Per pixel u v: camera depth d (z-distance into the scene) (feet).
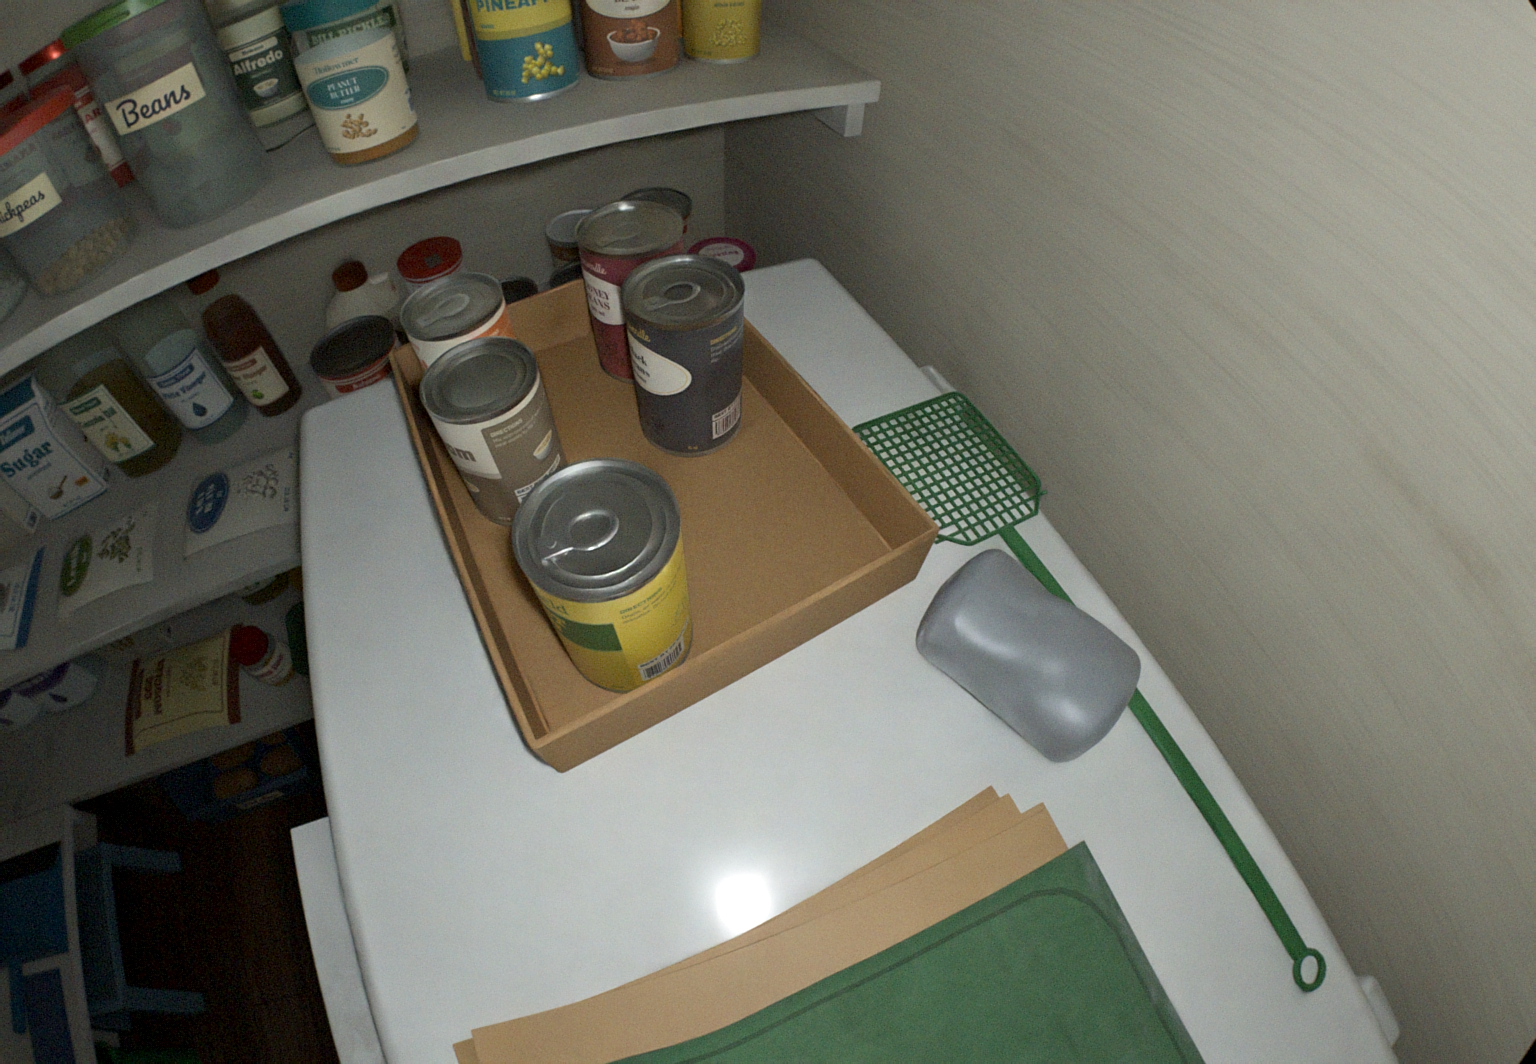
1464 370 0.623
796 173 2.256
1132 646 1.176
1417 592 0.782
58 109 0.879
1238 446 1.066
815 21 1.751
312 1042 2.688
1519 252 0.487
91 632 1.837
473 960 0.868
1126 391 1.289
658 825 1.002
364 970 0.849
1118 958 0.819
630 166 2.638
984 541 1.317
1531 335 0.508
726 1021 0.800
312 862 0.995
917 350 1.992
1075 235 1.256
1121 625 1.205
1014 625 0.992
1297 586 1.020
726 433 1.411
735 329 1.196
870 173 1.849
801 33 1.845
